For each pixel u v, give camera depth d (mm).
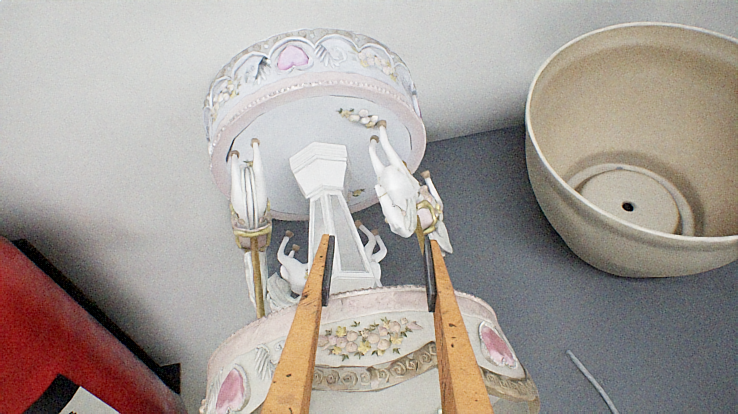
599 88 431
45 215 517
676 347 388
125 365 593
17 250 464
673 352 386
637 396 374
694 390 372
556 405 375
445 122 503
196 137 471
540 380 384
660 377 379
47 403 483
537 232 442
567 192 334
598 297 411
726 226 398
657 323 397
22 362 445
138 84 420
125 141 462
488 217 453
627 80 428
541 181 361
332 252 215
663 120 437
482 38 436
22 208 505
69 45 386
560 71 401
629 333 395
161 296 658
